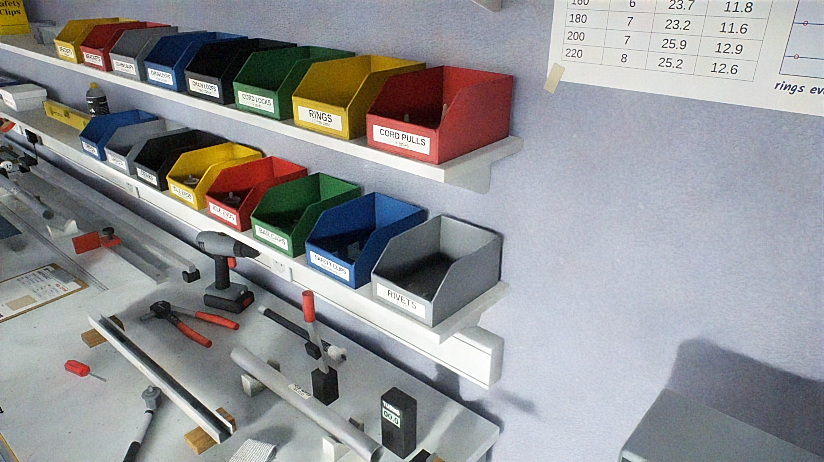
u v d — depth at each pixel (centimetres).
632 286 88.1
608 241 88.3
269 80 112.6
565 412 105.7
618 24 76.7
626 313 90.4
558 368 103.4
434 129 77.5
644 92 77.4
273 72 112.7
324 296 138.4
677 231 80.6
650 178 80.7
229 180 133.1
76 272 170.7
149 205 205.5
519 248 100.3
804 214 69.5
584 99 83.4
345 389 125.1
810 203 68.7
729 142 72.4
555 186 91.4
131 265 173.4
